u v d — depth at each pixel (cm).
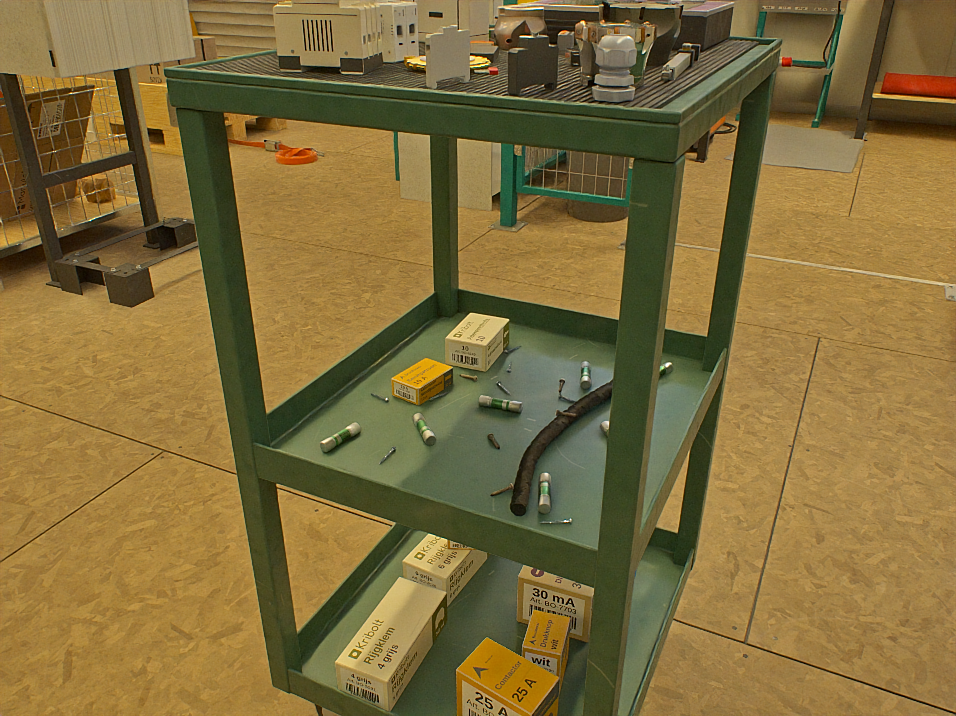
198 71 66.3
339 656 99.8
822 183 365.3
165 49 241.3
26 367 205.9
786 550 144.9
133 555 143.2
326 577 138.4
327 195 345.5
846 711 114.6
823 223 313.4
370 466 87.4
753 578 138.5
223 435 177.9
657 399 100.4
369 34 66.7
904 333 225.5
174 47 244.1
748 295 249.4
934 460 170.3
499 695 89.6
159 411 186.9
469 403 99.4
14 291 250.3
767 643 125.7
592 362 109.2
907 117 490.3
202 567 140.5
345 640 109.1
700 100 55.6
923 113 485.8
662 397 100.9
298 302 243.4
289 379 200.7
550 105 54.3
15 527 149.9
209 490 160.2
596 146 54.1
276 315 234.9
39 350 214.4
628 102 55.6
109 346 216.7
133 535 148.0
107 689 117.6
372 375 105.7
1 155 253.6
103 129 424.3
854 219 318.1
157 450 172.6
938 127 476.8
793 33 498.5
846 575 139.3
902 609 132.2
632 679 103.5
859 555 143.8
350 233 300.8
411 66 67.8
